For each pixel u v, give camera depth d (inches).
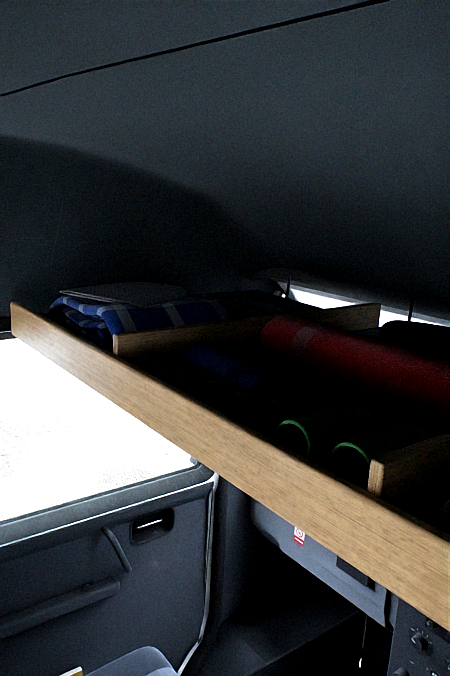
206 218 59.95
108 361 36.68
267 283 70.03
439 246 42.56
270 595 90.95
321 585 94.91
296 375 40.16
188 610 83.08
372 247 48.66
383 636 88.15
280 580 91.45
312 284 62.64
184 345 40.18
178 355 40.07
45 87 24.64
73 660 73.13
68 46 16.62
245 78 18.64
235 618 86.78
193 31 14.08
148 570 76.91
